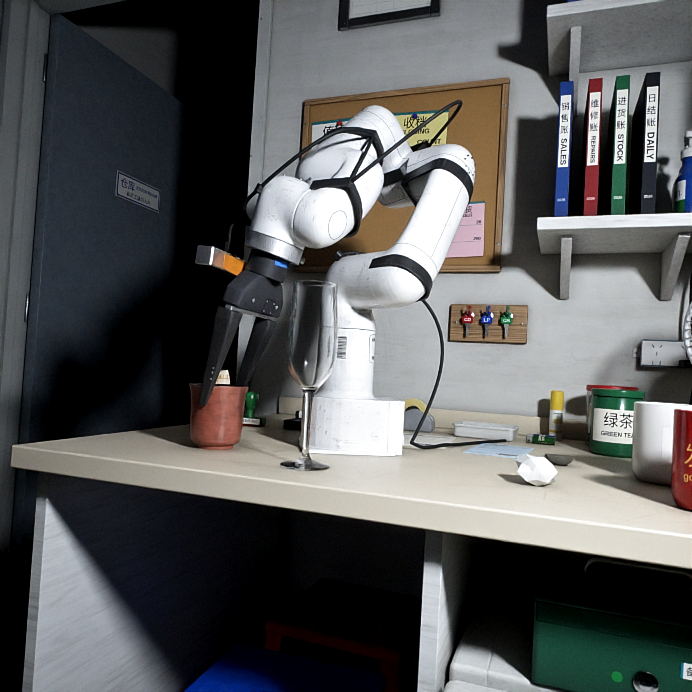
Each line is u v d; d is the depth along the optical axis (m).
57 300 1.954
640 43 1.119
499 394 1.261
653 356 1.138
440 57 1.345
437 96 1.332
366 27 1.411
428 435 1.103
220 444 0.781
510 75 1.289
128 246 2.260
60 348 1.974
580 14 1.041
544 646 0.580
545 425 1.213
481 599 0.794
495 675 0.599
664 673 0.544
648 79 1.014
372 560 1.338
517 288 1.260
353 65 1.417
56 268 1.945
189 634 1.062
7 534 1.867
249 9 2.844
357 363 0.840
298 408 1.404
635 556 0.491
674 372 1.151
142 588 0.935
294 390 1.426
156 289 2.425
